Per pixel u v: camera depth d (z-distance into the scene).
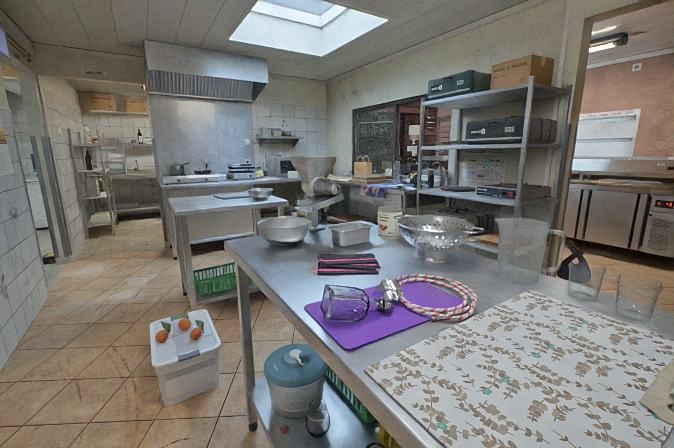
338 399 1.287
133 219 6.051
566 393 0.442
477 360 0.514
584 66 2.252
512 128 2.112
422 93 3.397
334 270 0.907
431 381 0.468
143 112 6.070
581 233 3.821
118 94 5.980
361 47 3.428
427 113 6.234
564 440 0.370
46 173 3.390
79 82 4.965
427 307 0.673
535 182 2.522
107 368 1.831
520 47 2.501
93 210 5.668
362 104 4.308
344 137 4.776
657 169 3.474
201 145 4.225
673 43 3.382
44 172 3.380
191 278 2.185
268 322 2.316
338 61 3.944
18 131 5.392
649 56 3.692
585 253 3.820
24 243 2.403
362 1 2.387
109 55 3.540
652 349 0.539
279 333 2.174
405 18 2.696
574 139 2.361
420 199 3.017
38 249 2.677
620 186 3.438
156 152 3.960
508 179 2.705
